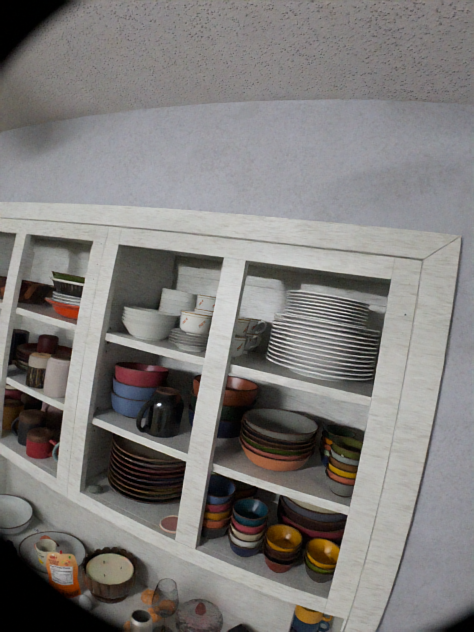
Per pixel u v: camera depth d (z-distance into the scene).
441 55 0.499
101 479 0.852
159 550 1.017
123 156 0.834
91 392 0.783
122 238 0.799
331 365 0.687
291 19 0.489
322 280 0.940
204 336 0.769
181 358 0.742
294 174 0.691
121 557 1.024
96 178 0.854
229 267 0.708
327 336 0.663
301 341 0.676
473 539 0.525
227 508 0.717
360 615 0.545
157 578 1.010
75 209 0.841
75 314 0.904
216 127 0.760
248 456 0.709
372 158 0.648
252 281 1.000
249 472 0.686
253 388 0.926
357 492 0.589
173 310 0.950
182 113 0.794
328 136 0.679
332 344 0.693
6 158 1.004
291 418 0.831
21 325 1.295
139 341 0.782
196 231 0.724
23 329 1.289
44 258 1.289
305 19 0.485
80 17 0.505
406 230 0.599
